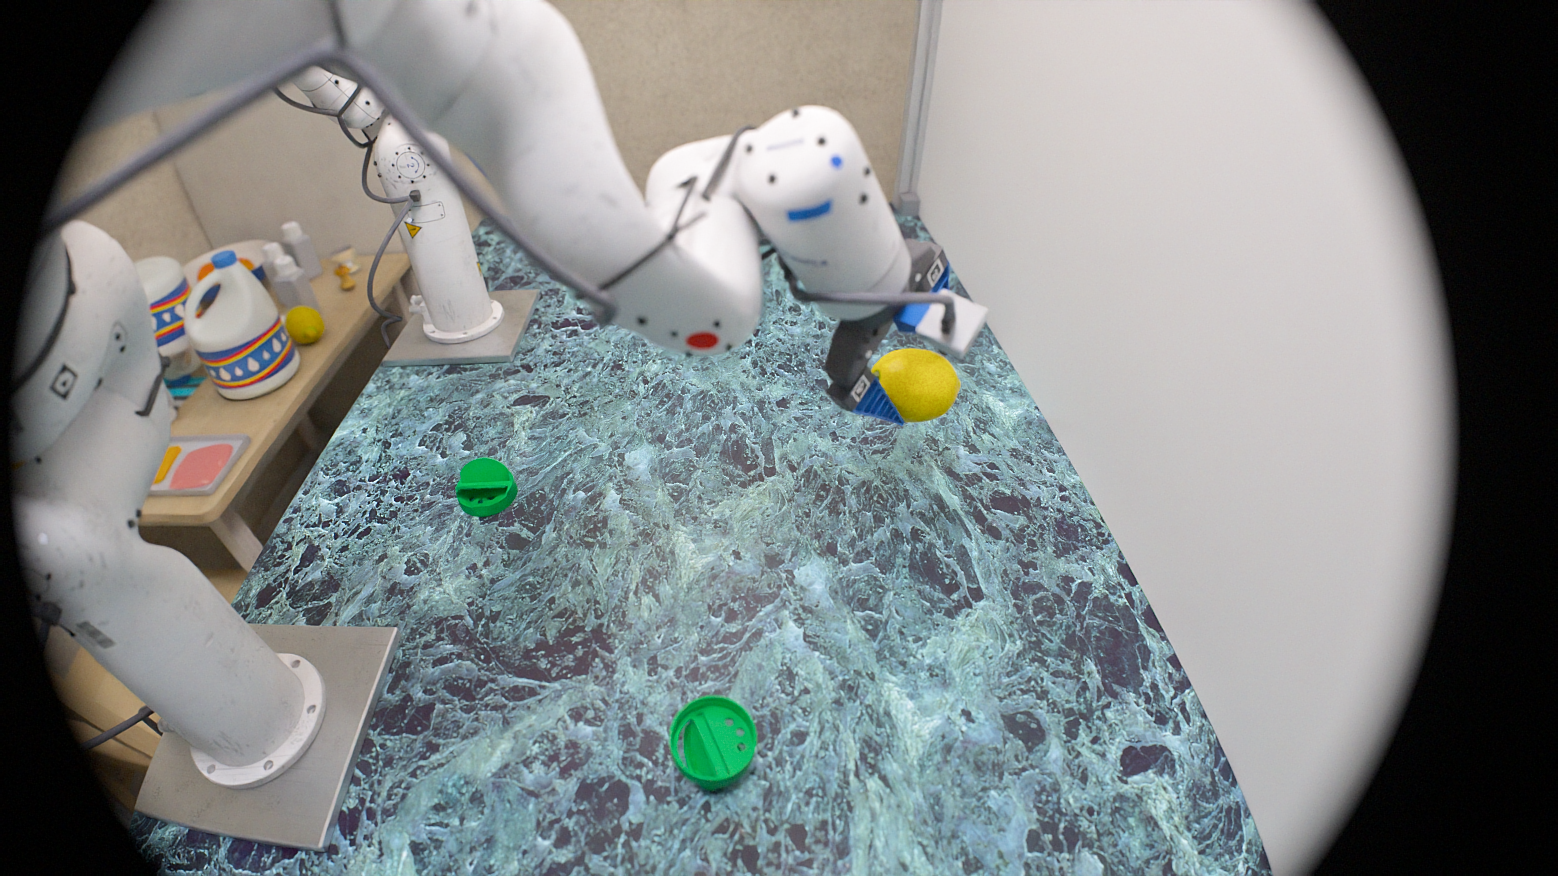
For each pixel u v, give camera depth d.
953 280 1.081
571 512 0.696
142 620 0.348
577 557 0.649
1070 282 0.720
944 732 0.503
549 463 0.756
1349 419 0.359
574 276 0.267
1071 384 0.729
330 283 1.454
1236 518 0.469
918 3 1.084
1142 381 0.592
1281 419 0.421
